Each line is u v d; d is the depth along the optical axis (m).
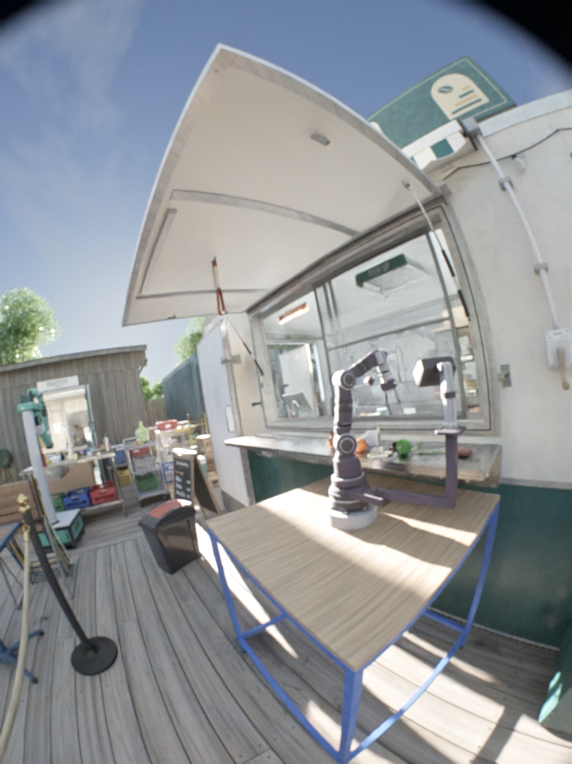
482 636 0.703
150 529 1.716
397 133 0.694
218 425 2.573
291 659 0.947
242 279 1.311
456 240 0.671
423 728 0.426
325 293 1.350
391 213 0.795
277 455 1.875
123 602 1.445
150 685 0.806
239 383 2.358
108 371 4.953
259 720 0.634
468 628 0.686
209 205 0.644
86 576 1.737
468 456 0.650
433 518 0.661
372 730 0.495
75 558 2.025
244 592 1.527
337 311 1.311
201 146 0.402
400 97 0.567
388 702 0.596
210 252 0.945
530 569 0.598
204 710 0.690
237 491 2.433
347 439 0.749
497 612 0.694
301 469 1.811
